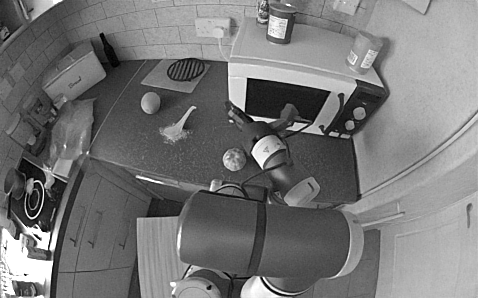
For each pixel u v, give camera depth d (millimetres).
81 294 466
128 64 863
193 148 592
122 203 900
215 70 800
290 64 421
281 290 152
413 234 783
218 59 838
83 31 696
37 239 371
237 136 615
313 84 425
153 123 646
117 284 776
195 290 243
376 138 469
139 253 436
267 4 434
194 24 683
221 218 141
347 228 133
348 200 494
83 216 553
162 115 665
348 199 496
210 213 144
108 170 770
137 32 729
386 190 383
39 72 608
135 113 674
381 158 432
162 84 752
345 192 508
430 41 210
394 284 740
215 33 659
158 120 653
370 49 339
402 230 912
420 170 269
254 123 370
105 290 652
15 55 397
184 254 132
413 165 306
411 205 387
